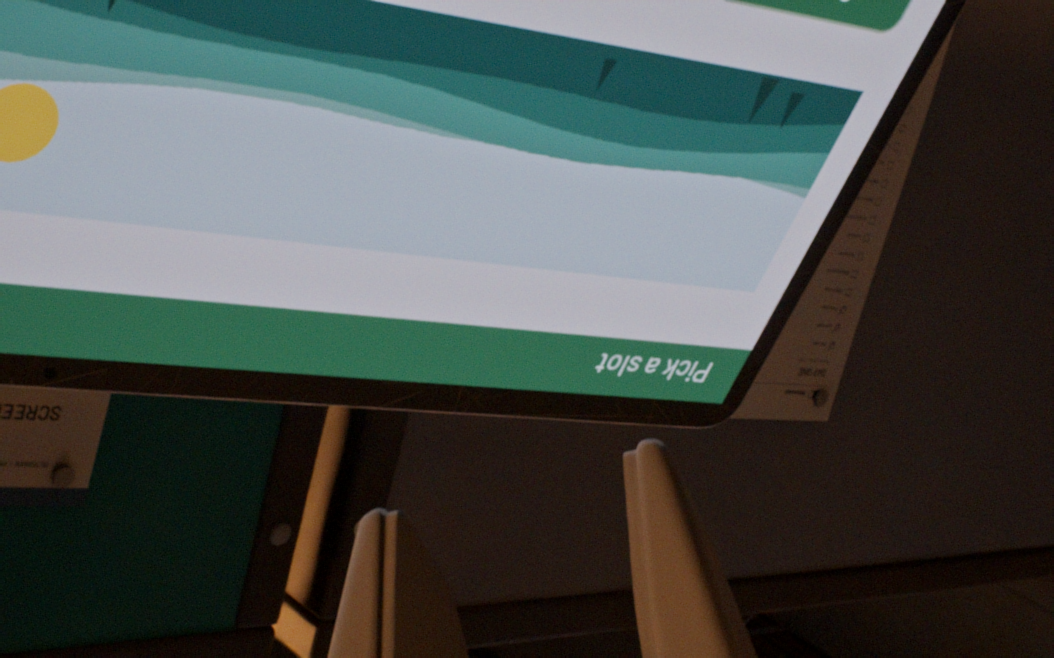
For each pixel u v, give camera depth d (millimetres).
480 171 430
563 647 5033
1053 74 1041
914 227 1012
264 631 826
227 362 435
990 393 1109
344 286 434
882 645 4309
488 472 879
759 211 471
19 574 741
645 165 448
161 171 397
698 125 446
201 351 430
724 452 979
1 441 714
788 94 452
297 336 438
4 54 367
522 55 415
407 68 405
